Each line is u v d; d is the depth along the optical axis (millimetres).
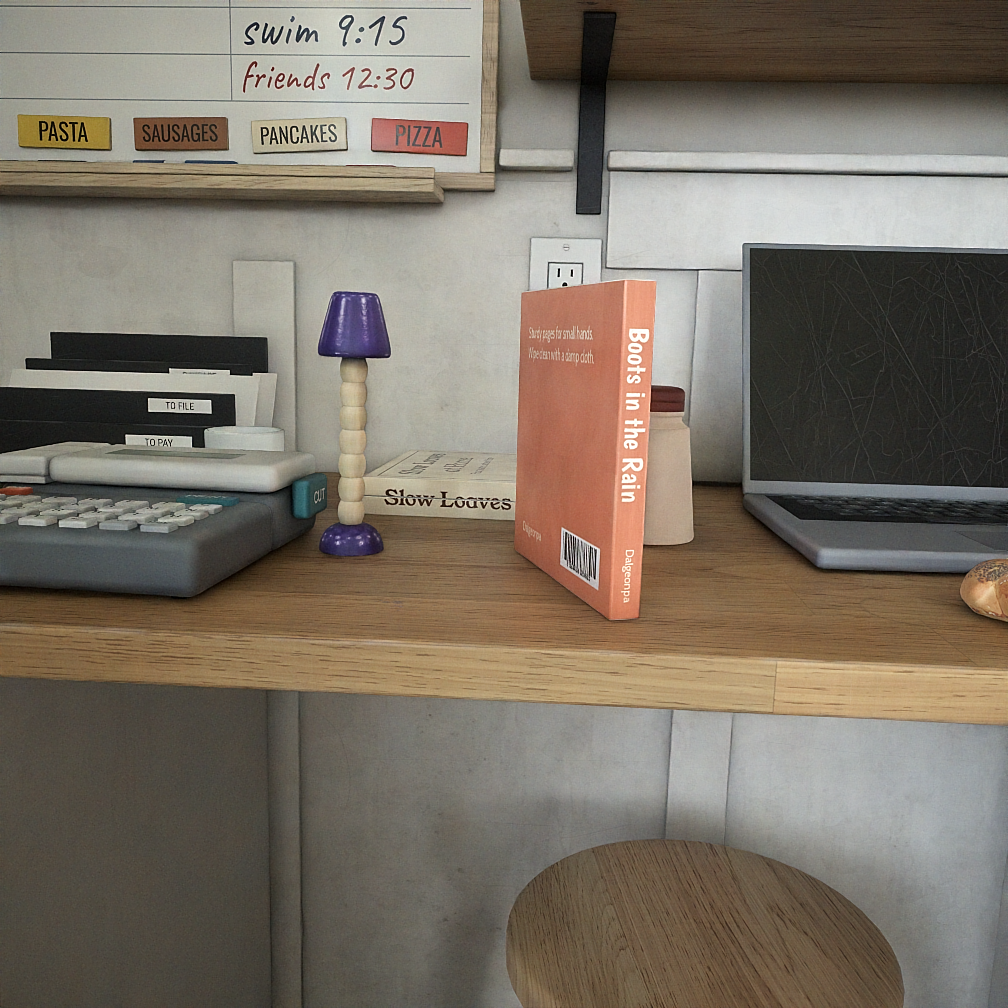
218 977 916
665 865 838
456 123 922
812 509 753
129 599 514
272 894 1083
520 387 633
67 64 943
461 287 966
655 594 552
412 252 963
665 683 451
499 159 921
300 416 999
